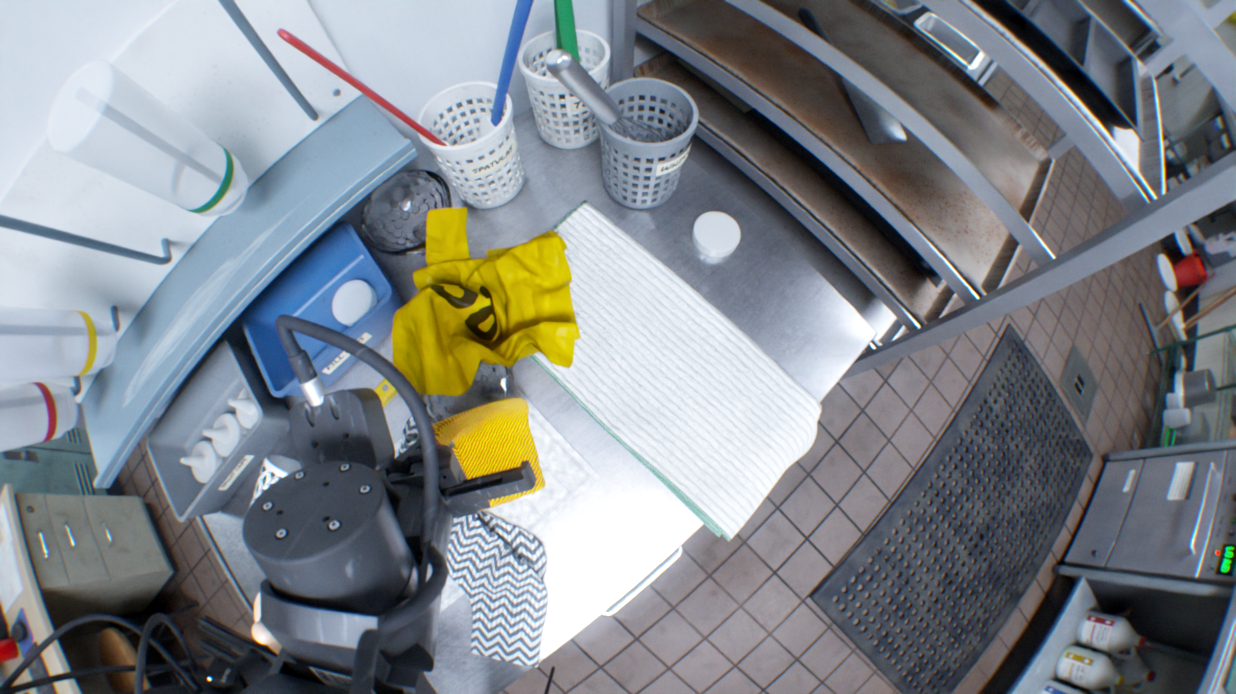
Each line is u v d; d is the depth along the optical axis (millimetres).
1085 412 1363
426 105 438
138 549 1014
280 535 122
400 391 181
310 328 174
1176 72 1421
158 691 214
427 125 450
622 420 476
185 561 1204
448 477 257
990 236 467
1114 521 1020
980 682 1087
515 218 551
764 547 1275
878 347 649
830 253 733
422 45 409
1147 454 1021
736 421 477
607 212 552
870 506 1300
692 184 564
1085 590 977
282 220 354
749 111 624
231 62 250
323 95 357
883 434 1365
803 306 521
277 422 445
